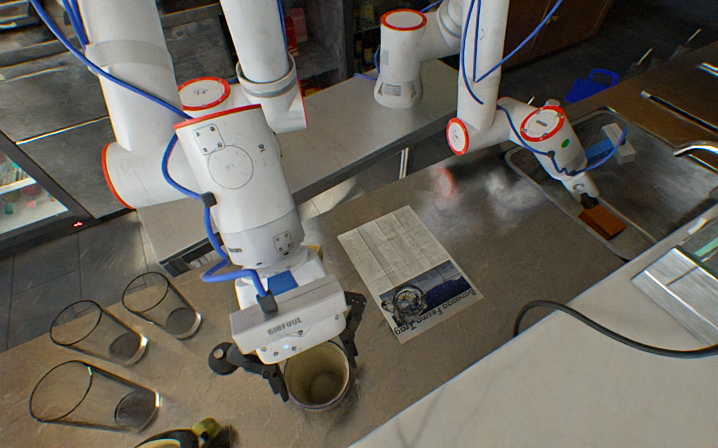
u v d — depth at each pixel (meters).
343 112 0.980
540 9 2.242
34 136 1.364
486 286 0.589
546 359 0.325
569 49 2.841
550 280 0.593
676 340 0.333
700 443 0.282
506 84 2.553
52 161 1.443
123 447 0.461
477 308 0.566
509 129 0.709
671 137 0.808
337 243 0.652
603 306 0.355
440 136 2.212
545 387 0.311
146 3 0.375
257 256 0.314
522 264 0.613
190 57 1.421
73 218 1.692
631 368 0.318
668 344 0.331
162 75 0.379
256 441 0.461
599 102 0.900
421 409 0.303
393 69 0.910
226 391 0.500
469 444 0.286
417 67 0.919
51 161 1.441
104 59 0.355
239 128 0.282
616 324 0.344
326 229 0.673
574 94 2.434
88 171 1.545
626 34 2.968
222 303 0.584
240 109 0.281
